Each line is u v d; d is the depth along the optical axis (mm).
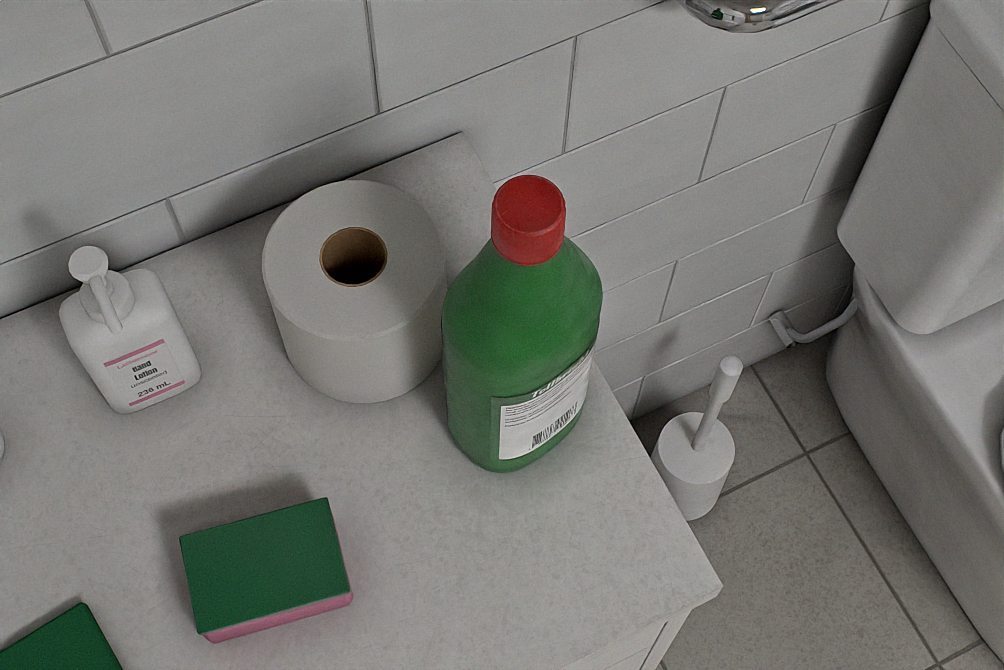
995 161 1082
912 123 1173
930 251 1234
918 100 1149
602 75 983
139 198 847
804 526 1705
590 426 857
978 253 1189
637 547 823
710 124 1132
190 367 843
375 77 857
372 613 803
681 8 955
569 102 998
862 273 1378
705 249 1369
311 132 873
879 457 1693
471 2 834
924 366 1355
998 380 1349
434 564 816
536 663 791
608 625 801
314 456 846
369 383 831
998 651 1617
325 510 793
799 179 1326
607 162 1104
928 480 1571
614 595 809
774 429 1762
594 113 1025
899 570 1682
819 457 1746
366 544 821
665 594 810
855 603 1663
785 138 1228
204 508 830
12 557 815
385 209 809
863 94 1225
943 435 1360
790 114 1189
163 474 839
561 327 688
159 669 787
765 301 1600
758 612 1656
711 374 1752
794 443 1754
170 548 818
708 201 1268
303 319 776
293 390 865
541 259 636
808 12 864
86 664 778
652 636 924
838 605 1662
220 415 857
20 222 812
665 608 806
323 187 815
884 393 1575
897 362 1390
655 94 1044
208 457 844
